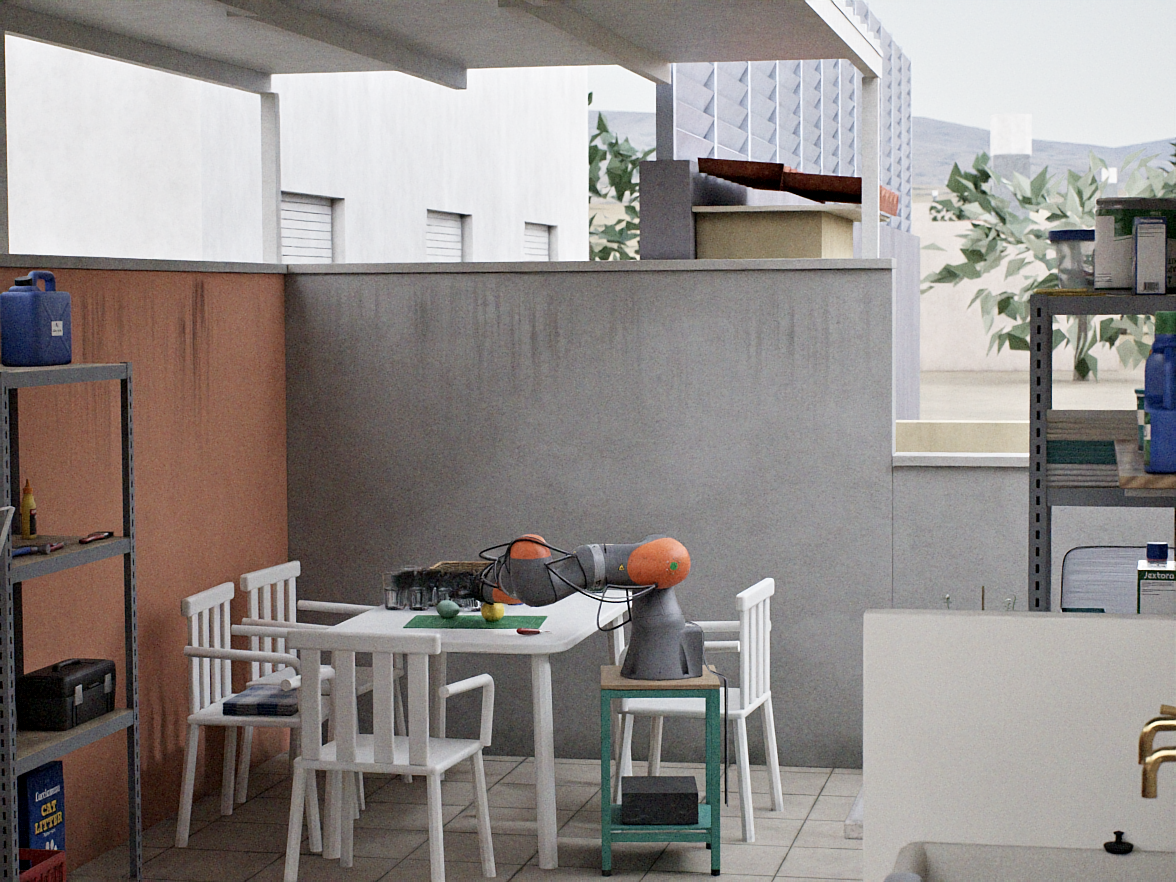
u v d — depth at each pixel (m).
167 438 8.100
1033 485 5.194
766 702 8.132
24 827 6.626
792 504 8.887
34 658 7.086
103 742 7.588
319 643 6.912
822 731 8.917
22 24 7.185
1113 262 5.366
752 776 8.773
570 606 8.180
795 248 9.125
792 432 8.871
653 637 7.320
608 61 8.943
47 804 6.726
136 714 6.834
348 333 9.217
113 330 7.645
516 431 9.097
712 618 8.980
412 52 8.461
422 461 9.185
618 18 7.562
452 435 9.153
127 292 7.754
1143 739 3.556
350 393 9.230
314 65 9.020
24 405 7.009
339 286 9.212
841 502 8.848
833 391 8.828
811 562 8.886
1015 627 3.848
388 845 7.700
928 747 3.891
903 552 8.810
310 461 9.282
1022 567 8.720
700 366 8.929
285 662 7.580
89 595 7.475
